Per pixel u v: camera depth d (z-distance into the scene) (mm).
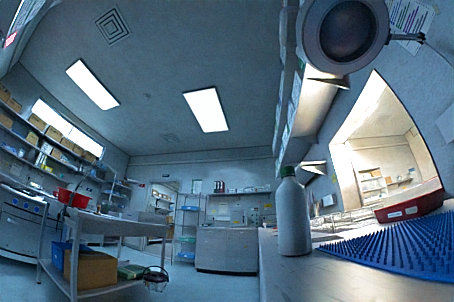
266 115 2923
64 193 881
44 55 1201
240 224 2546
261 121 3096
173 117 3008
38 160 1605
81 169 2696
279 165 2323
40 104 1766
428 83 220
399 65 334
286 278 111
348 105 808
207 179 3831
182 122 3160
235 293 1432
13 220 489
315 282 88
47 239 781
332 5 139
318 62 238
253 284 1713
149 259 2589
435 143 230
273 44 1646
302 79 880
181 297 1225
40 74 1466
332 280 83
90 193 3018
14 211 538
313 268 125
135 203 3856
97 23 1146
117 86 2173
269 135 3550
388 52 369
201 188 3740
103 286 682
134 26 1340
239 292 1460
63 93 2046
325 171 1243
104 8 1018
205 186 3747
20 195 637
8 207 486
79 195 985
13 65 893
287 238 214
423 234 77
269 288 93
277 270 140
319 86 900
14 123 1162
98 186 3324
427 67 204
